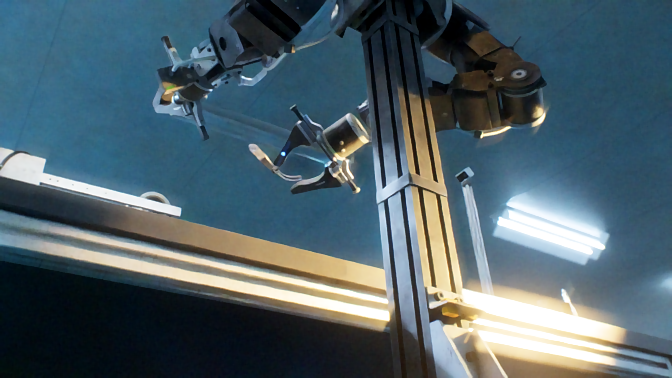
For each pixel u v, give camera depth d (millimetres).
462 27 973
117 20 3012
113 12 2968
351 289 768
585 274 5954
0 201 573
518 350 901
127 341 940
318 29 3097
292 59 3279
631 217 4948
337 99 3576
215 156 4051
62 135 3810
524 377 1198
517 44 3224
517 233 5146
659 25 3132
